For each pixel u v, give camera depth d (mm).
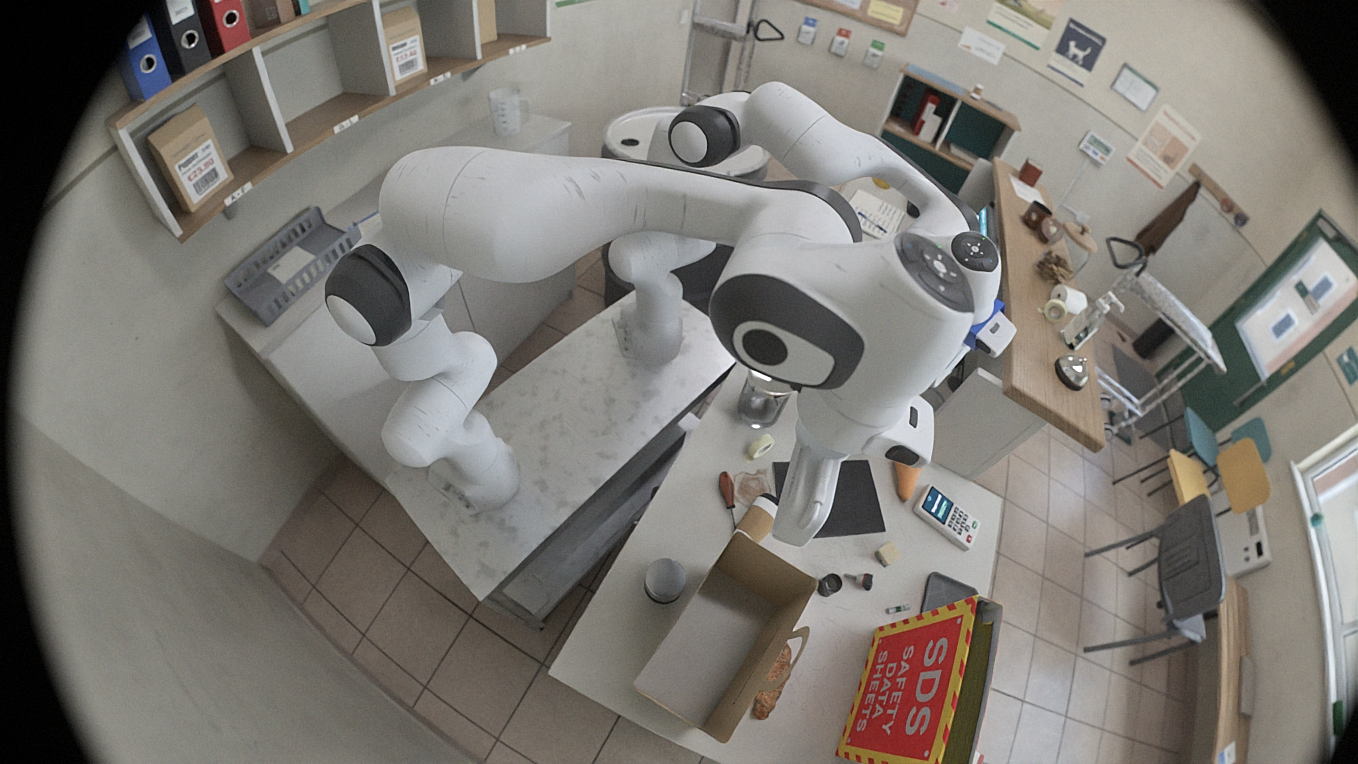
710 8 2743
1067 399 766
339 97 800
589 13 1451
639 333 1129
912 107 2767
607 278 1960
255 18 446
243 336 752
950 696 488
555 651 1361
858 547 898
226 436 951
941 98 2605
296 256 890
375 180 1101
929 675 560
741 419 1012
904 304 254
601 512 1377
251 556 1160
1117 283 1824
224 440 947
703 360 1234
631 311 1158
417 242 314
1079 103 2085
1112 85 1838
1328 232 1055
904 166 602
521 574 1332
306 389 931
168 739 266
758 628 789
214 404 877
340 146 923
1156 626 1687
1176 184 2018
